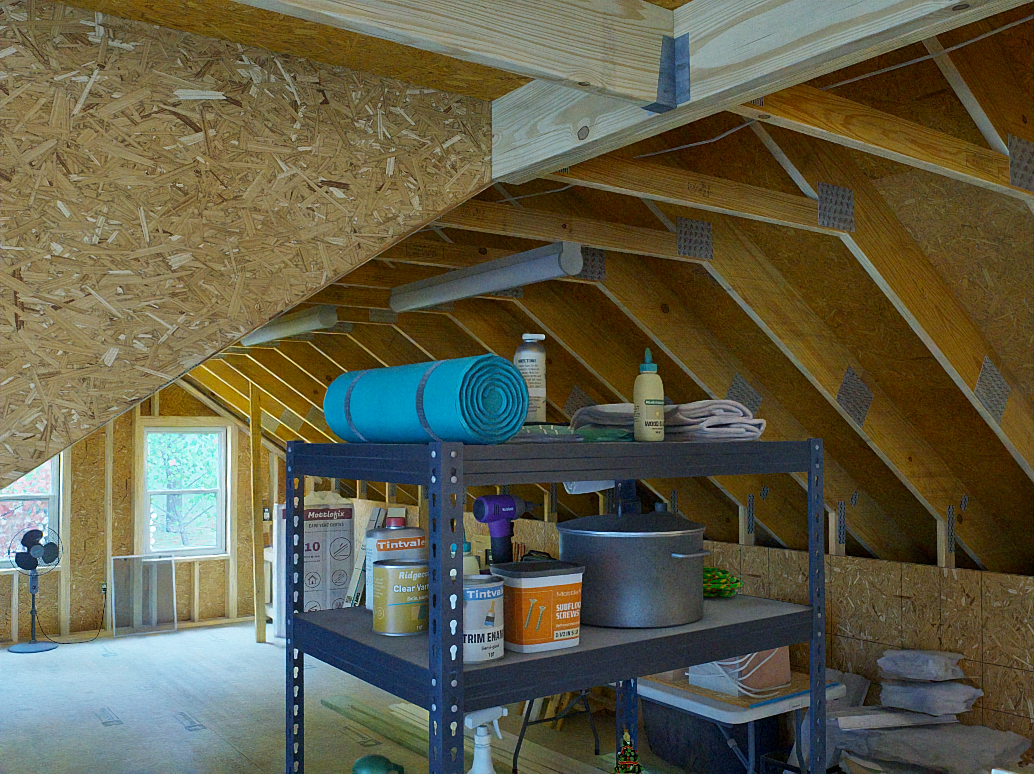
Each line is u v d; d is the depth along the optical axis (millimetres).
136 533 8846
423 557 1962
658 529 1767
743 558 5333
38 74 1648
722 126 3222
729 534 6163
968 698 4038
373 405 1738
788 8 1520
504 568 1598
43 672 7260
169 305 1767
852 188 3050
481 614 1497
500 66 1529
